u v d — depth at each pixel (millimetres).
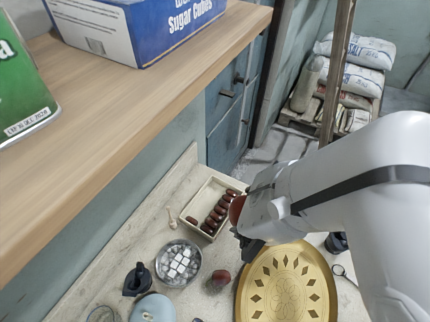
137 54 205
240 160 1988
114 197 494
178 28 235
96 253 513
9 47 133
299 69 2535
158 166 610
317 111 2435
